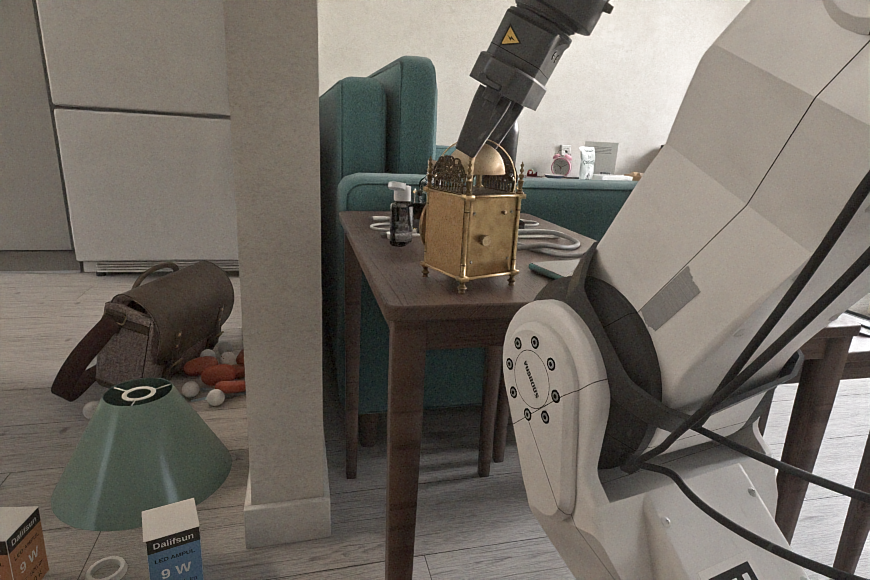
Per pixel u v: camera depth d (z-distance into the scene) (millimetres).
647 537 370
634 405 342
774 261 276
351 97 1112
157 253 2366
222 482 1107
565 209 1142
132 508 984
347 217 935
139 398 1050
